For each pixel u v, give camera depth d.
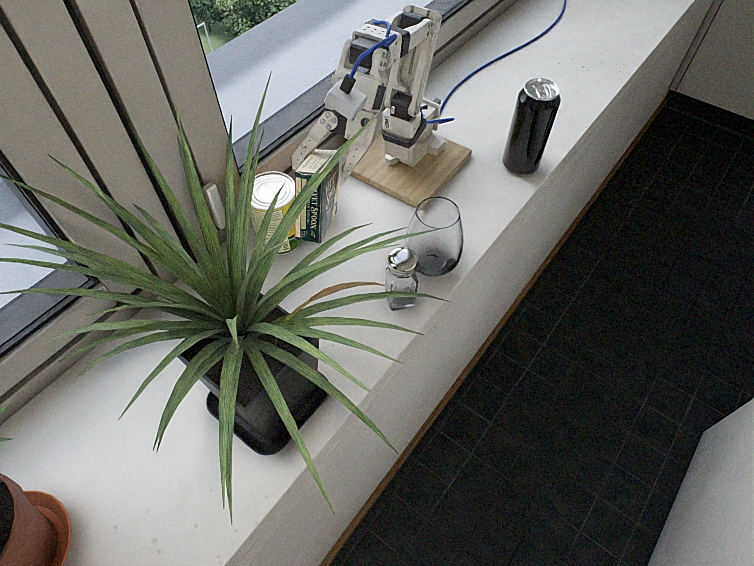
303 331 0.463
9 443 0.636
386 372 0.694
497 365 1.456
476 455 1.313
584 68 1.089
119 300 0.453
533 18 1.204
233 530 0.579
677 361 1.462
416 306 0.749
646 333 1.515
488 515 1.232
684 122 2.067
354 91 0.572
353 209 0.859
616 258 1.674
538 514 1.232
